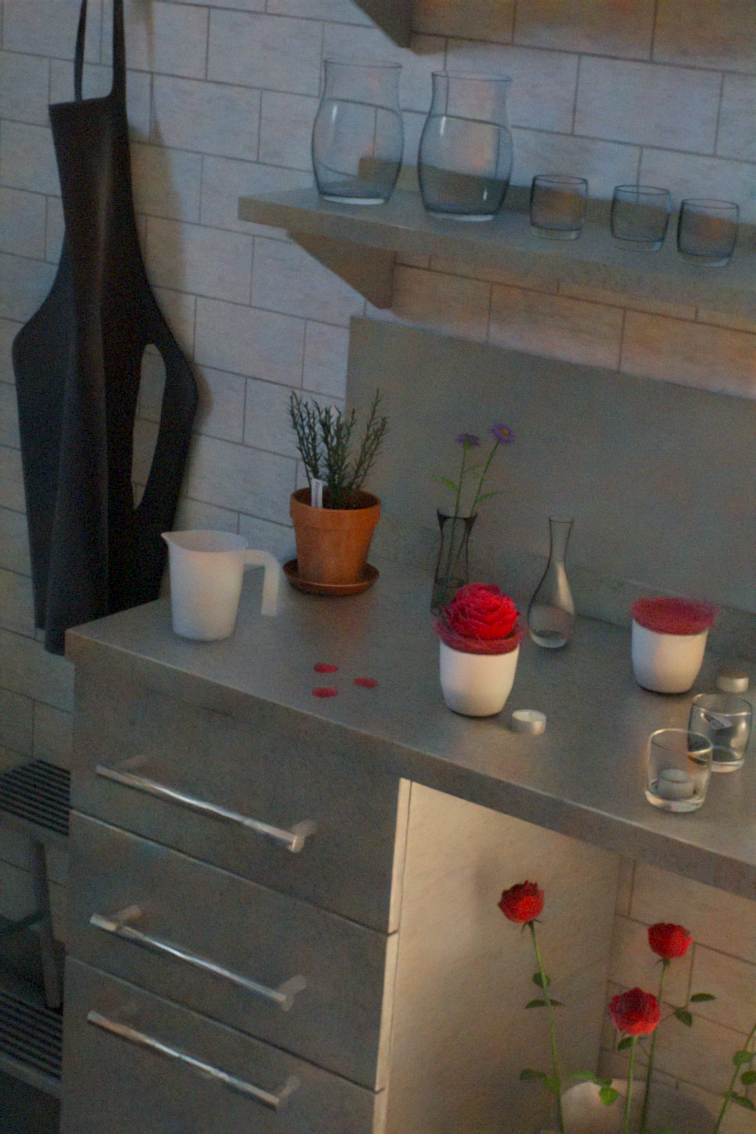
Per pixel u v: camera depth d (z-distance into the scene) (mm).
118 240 3251
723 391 2750
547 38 2797
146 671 2657
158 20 3161
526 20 2810
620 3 2728
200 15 3115
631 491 2849
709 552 2799
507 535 2976
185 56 3145
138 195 3248
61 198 3146
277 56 3050
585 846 2882
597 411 2855
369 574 2986
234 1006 2702
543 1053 2921
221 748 2630
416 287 2990
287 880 2610
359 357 3062
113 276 3268
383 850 2514
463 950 2680
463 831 2614
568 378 2871
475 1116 2805
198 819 2675
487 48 2851
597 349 2844
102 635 2713
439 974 2646
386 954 2542
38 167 3355
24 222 3394
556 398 2888
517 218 2788
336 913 2583
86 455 3225
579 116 2792
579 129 2796
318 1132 2661
